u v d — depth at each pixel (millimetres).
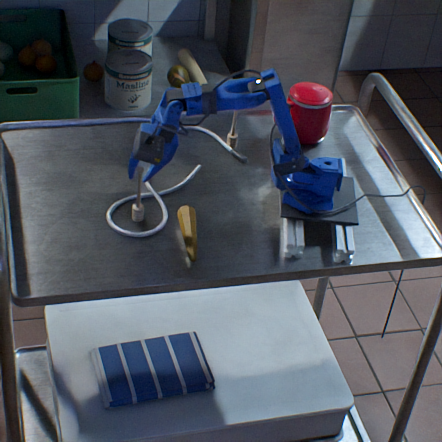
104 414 1756
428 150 1607
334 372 1895
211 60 3317
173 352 1872
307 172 1542
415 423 2325
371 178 1709
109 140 1727
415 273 2789
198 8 3412
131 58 2975
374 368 2462
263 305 2036
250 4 3116
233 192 1633
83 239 1493
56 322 1933
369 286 2721
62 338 1898
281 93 1415
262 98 1415
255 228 1558
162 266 1459
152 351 1868
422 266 1529
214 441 1801
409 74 3790
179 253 1488
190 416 1771
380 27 3664
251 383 1853
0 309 1356
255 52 2843
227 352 1914
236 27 3319
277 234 1551
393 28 3683
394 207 1643
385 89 1762
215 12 3365
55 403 1895
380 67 3794
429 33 3741
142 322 1959
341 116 1874
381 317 2620
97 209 1559
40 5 3251
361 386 2407
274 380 1865
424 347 1682
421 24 3703
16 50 3224
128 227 1529
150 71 2955
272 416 1788
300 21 3104
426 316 2643
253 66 2875
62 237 1492
